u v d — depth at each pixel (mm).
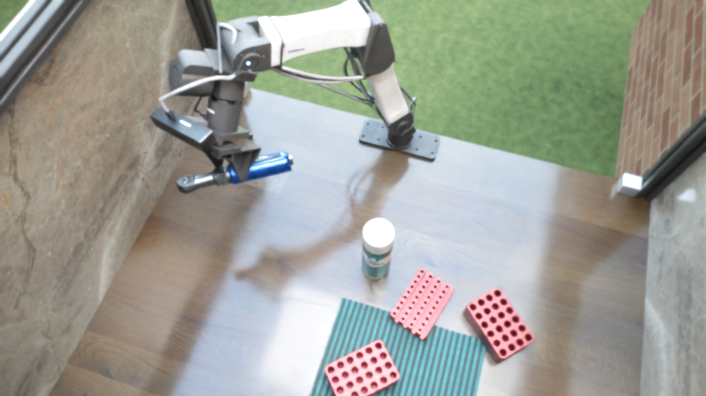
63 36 767
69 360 1060
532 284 1129
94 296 1089
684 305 950
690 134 1036
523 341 1030
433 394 1023
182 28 1138
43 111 820
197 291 1126
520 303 1109
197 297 1120
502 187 1243
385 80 1031
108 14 903
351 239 1182
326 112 1350
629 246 1169
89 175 969
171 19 1089
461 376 1038
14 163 792
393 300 1114
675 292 994
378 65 949
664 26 2231
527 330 1040
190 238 1185
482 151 1291
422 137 1299
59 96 844
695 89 1736
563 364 1050
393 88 1068
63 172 900
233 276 1142
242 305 1111
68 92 861
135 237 1182
